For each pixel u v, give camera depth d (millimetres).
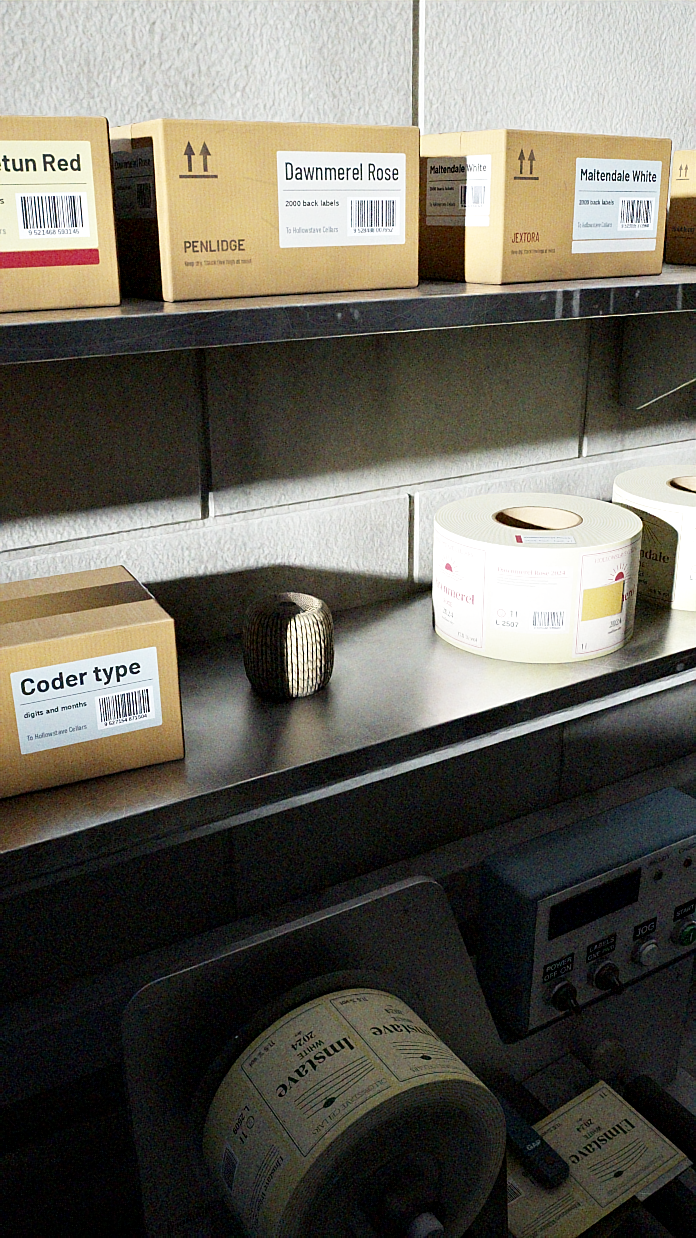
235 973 772
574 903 948
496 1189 792
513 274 806
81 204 632
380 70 915
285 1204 653
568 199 818
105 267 651
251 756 783
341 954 823
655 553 1054
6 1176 1036
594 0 1005
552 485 1167
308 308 663
